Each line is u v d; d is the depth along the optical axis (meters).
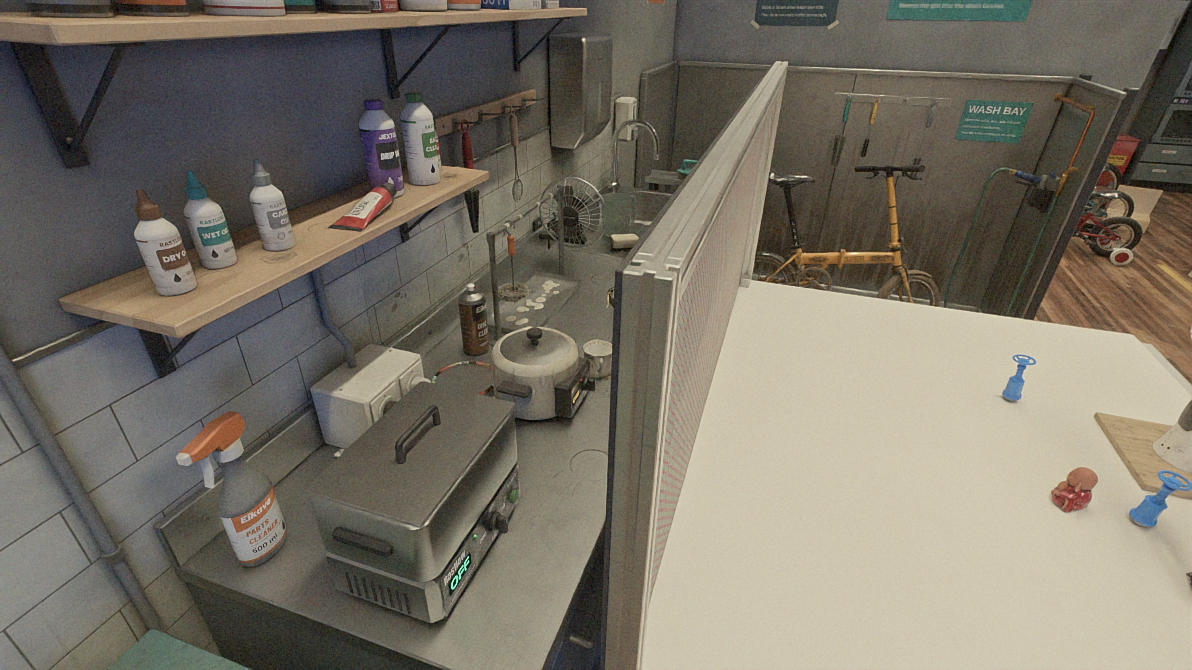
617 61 2.545
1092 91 2.706
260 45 0.916
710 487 1.348
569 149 2.191
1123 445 1.483
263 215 0.829
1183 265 4.405
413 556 0.758
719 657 1.004
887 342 1.936
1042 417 1.602
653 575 1.077
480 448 0.853
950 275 3.531
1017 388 1.635
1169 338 3.451
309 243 0.889
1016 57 2.973
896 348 1.904
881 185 3.425
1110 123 2.504
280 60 0.954
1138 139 6.116
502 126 1.683
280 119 0.973
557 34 1.907
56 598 0.783
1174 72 5.755
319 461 1.138
